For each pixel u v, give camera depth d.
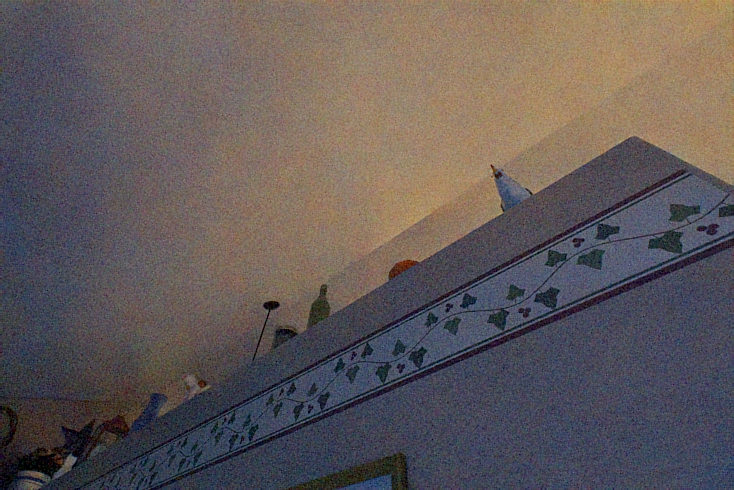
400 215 1.993
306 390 0.801
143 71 1.138
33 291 1.872
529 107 1.572
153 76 1.156
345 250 2.154
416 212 2.001
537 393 0.452
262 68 1.206
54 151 1.289
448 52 1.295
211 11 1.047
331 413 0.694
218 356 2.963
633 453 0.352
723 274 0.398
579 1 1.245
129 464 1.239
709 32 1.446
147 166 1.416
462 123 1.566
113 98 1.185
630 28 1.367
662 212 0.495
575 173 0.662
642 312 0.430
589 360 0.436
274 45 1.156
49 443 2.841
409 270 0.830
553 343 0.480
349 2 1.102
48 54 1.050
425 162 1.708
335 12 1.116
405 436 0.545
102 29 1.028
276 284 2.299
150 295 2.113
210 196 1.605
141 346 2.592
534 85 1.485
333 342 0.853
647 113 1.602
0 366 2.411
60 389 2.891
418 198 1.908
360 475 0.533
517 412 0.454
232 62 1.172
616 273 0.483
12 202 1.421
